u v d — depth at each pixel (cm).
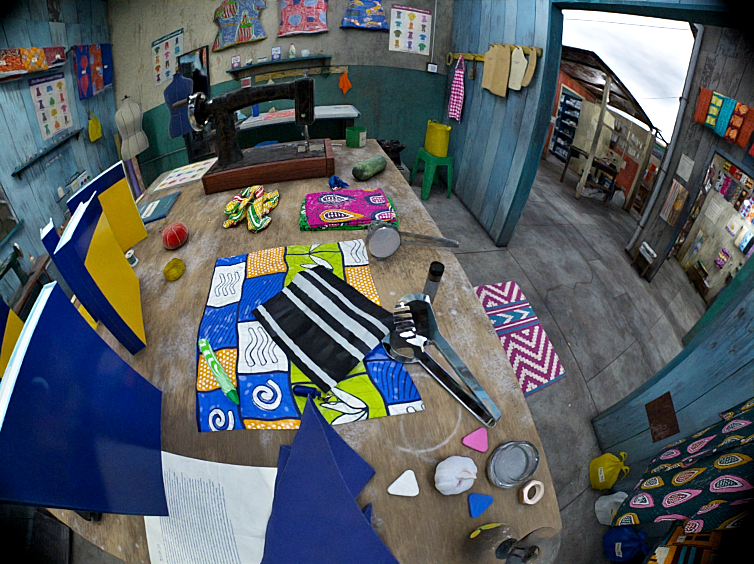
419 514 19.2
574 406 98.4
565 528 44.4
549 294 160.5
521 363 122.2
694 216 163.1
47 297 8.0
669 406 35.4
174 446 21.2
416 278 45.5
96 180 31.5
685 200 96.4
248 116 205.0
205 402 27.1
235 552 12.3
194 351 32.4
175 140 193.8
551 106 111.7
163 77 134.4
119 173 37.0
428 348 35.9
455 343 36.5
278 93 58.1
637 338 124.7
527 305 152.2
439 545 15.5
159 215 58.6
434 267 34.8
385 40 171.3
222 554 11.4
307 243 51.0
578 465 71.2
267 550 12.8
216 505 16.9
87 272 18.1
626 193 331.9
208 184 64.9
